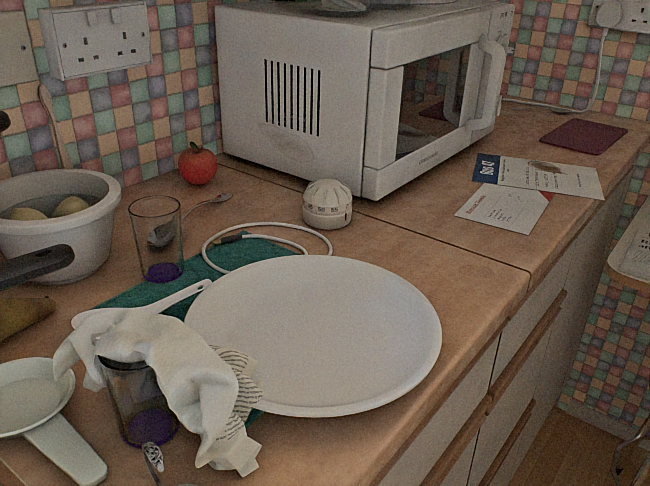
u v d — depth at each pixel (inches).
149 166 36.95
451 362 22.47
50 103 29.54
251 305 24.44
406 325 23.27
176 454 18.22
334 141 33.72
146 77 34.64
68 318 24.18
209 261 27.80
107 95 32.94
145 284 26.25
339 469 17.90
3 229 23.43
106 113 33.26
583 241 43.19
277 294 25.22
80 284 26.41
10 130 29.20
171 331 17.40
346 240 30.76
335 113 32.90
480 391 31.33
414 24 31.41
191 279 26.74
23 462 17.80
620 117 52.41
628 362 61.60
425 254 29.69
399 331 23.08
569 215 34.21
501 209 34.59
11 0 27.30
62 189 28.65
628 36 50.18
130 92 34.09
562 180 38.74
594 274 54.80
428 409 21.57
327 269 26.37
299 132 35.12
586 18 51.62
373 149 32.24
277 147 36.74
